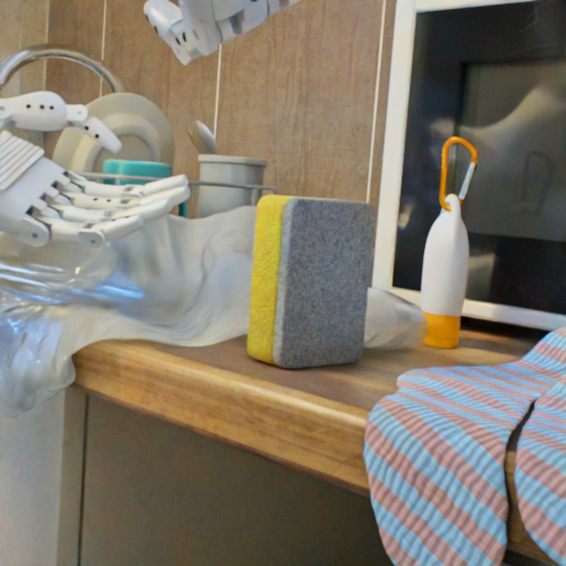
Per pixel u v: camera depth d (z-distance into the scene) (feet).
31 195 1.843
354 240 1.656
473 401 1.379
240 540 2.472
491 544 1.159
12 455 2.156
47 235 1.804
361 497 2.866
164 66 4.668
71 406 2.010
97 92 5.089
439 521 1.210
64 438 2.008
